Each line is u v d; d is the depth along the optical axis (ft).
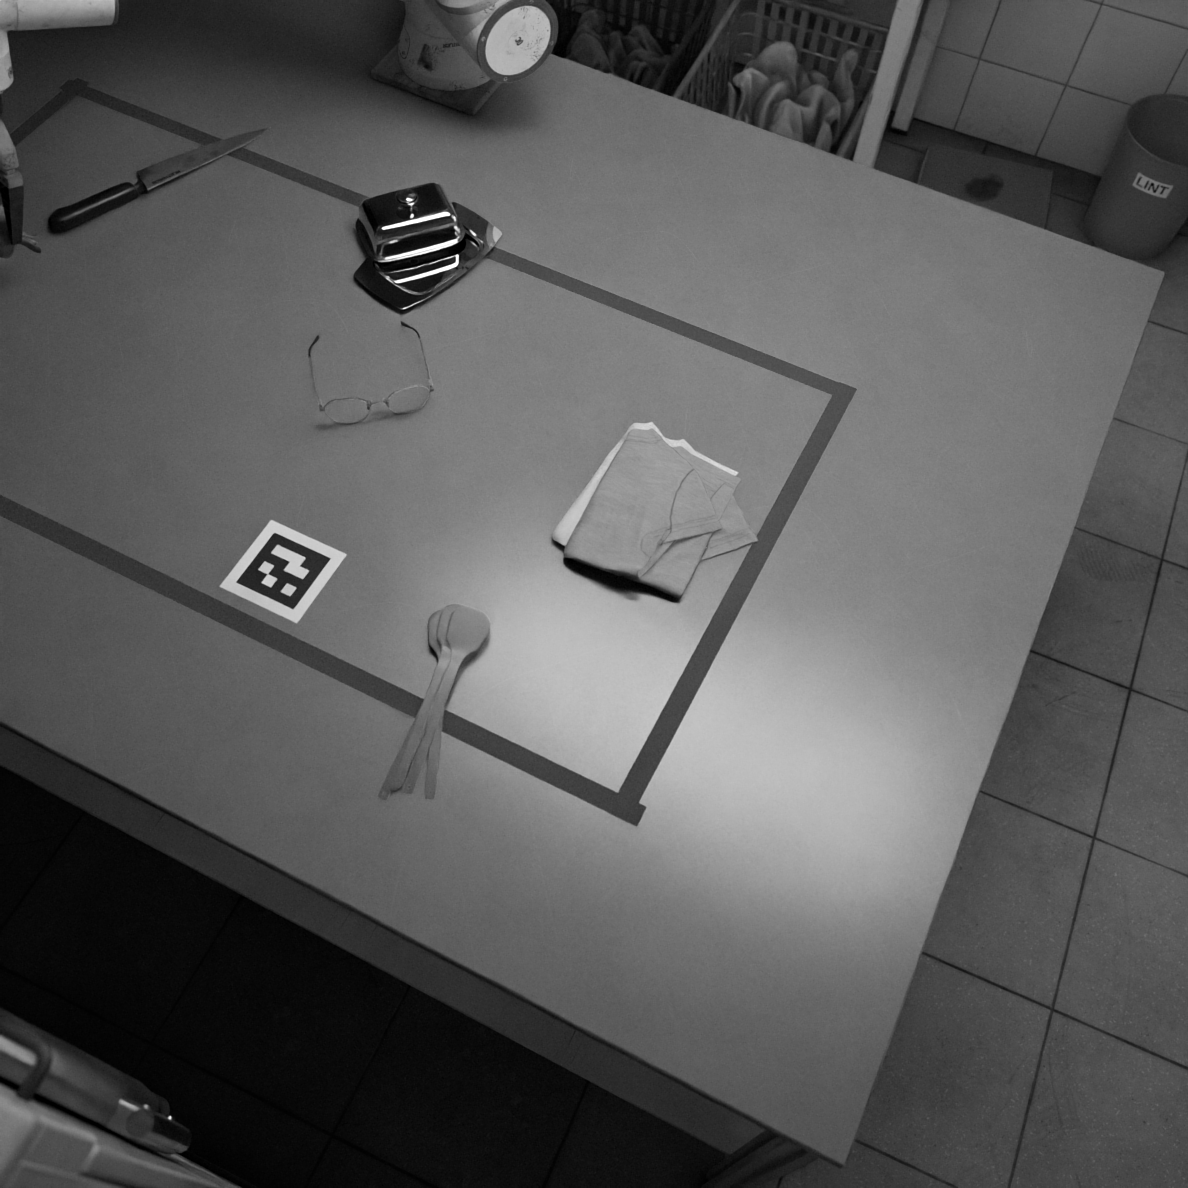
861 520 4.557
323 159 5.429
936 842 3.926
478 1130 5.791
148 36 5.810
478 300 5.038
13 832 6.429
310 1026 5.998
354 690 4.111
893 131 9.578
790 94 9.215
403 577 4.345
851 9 9.022
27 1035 2.688
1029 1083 6.007
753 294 5.123
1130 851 6.643
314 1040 5.966
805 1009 3.642
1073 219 9.176
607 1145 5.782
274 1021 6.003
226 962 6.137
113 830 6.458
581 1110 5.856
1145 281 5.262
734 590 4.376
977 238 5.352
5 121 5.466
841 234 5.328
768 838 3.909
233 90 5.639
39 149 5.383
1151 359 8.488
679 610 4.325
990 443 4.771
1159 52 8.486
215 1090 5.831
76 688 4.071
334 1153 5.714
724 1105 3.513
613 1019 3.603
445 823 3.888
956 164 9.264
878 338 5.027
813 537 4.509
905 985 3.690
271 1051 5.931
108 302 4.945
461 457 4.626
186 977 6.091
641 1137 5.807
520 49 5.100
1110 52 8.626
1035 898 6.486
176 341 4.856
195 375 4.772
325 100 5.631
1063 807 6.757
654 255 5.214
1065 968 6.303
